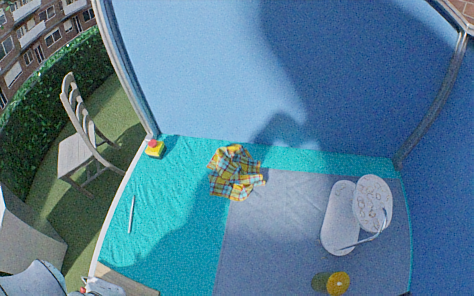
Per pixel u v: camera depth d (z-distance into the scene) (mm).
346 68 444
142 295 390
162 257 496
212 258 500
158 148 729
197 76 569
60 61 1710
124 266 459
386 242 457
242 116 681
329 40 395
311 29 386
